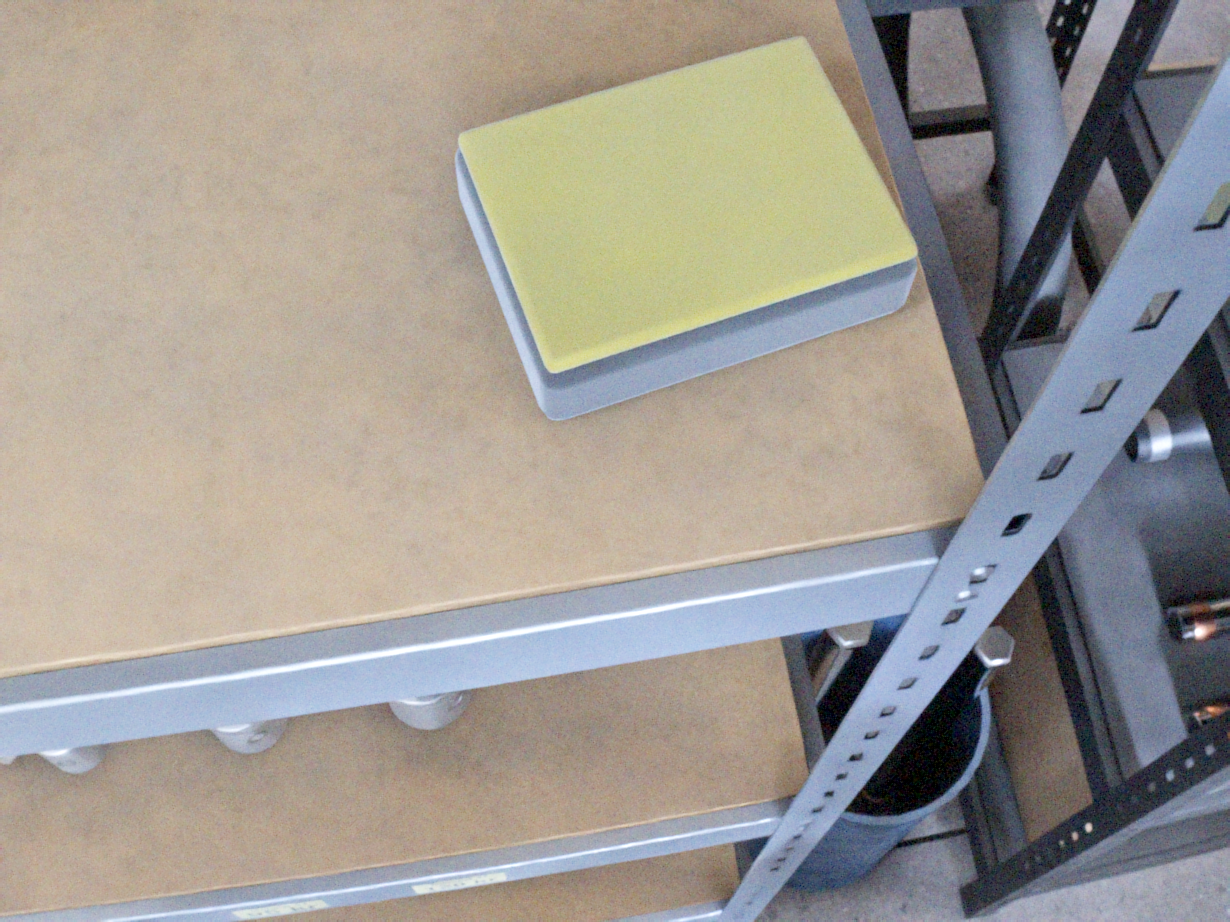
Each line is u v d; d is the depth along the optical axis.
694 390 0.467
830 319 0.461
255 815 0.811
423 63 0.519
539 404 0.457
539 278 0.442
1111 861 1.591
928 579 0.464
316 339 0.475
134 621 0.438
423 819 0.811
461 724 0.832
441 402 0.466
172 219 0.494
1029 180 1.369
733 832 0.826
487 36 0.523
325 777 0.820
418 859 0.802
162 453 0.460
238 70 0.519
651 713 0.834
